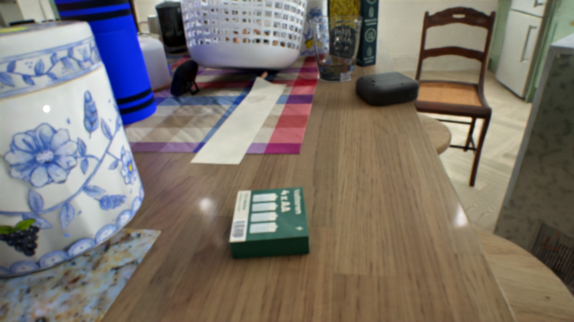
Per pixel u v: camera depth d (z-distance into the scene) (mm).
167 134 444
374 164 343
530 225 1204
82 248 249
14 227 219
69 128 223
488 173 1892
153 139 433
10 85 191
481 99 1749
